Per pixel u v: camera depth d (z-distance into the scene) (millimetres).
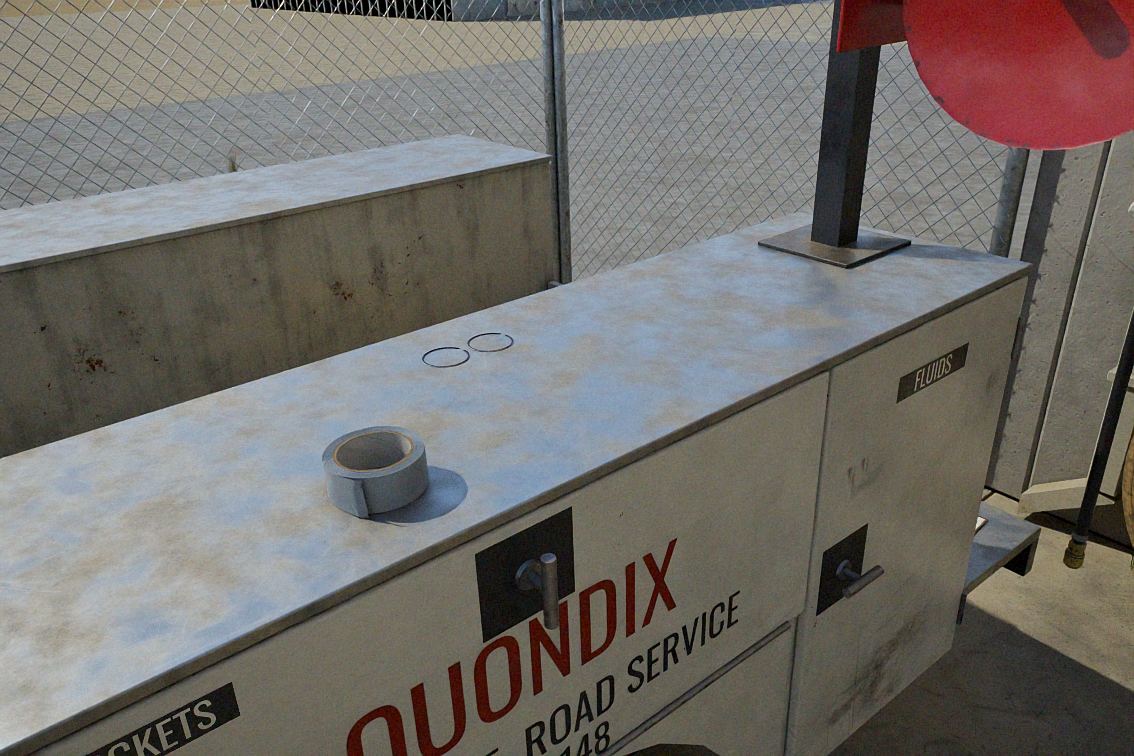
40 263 1781
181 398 2062
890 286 1456
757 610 1318
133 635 767
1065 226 2740
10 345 1807
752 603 1302
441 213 2340
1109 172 2598
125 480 998
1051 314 2853
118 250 1874
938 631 1820
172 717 743
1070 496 2874
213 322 2051
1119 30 1160
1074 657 2469
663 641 1183
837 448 1310
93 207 2135
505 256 2521
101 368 1930
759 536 1252
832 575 1434
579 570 1022
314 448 1046
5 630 781
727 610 1263
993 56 1290
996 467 3167
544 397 1143
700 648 1250
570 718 1105
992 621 2604
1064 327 2844
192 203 2140
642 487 1046
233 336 2091
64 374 1887
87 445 1075
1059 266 2789
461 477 975
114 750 720
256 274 2077
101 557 870
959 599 1837
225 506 942
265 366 2167
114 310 1907
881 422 1370
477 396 1153
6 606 810
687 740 1360
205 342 2054
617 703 1162
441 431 1071
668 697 1238
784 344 1264
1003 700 2339
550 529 965
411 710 922
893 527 1523
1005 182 2780
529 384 1179
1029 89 1265
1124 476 2484
